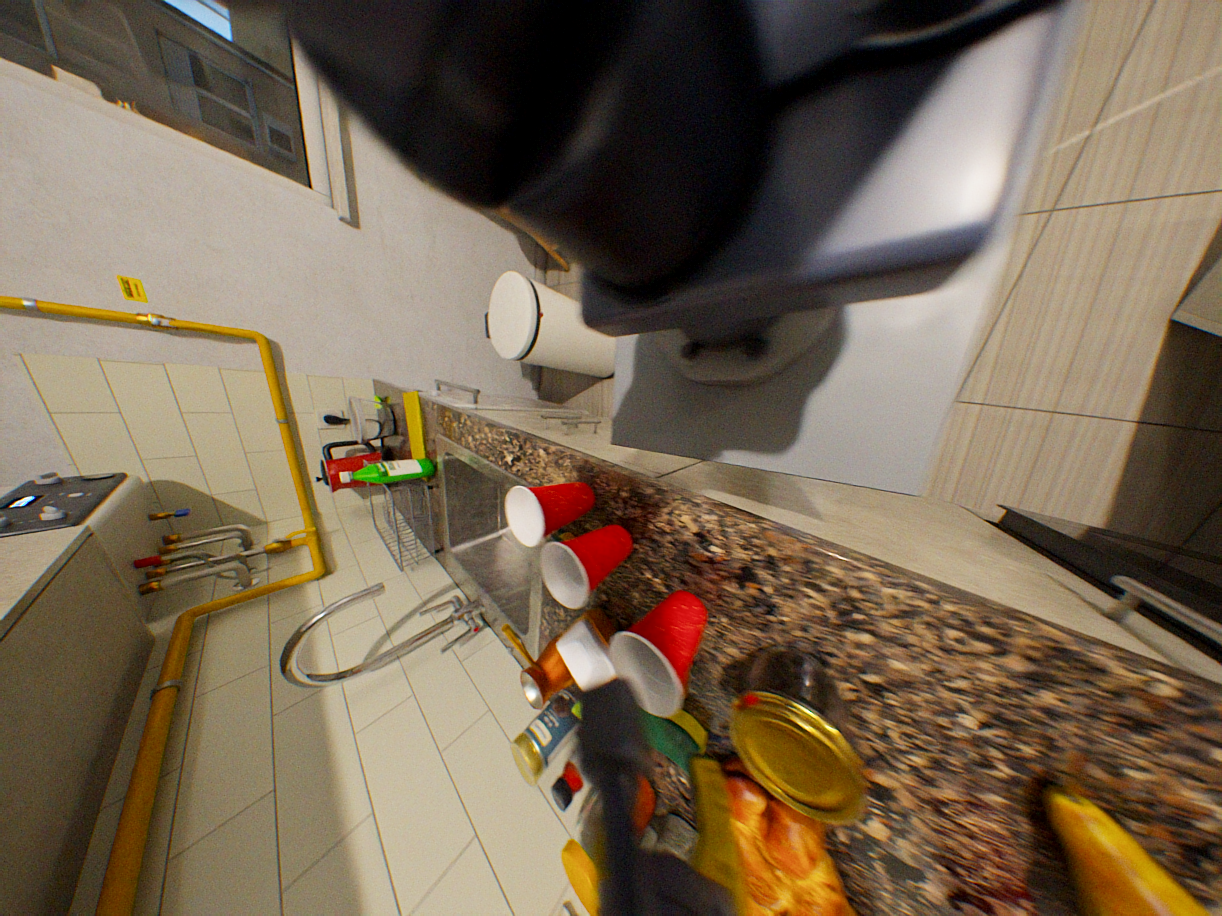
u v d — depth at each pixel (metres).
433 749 0.495
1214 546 0.528
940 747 0.200
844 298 0.107
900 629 0.204
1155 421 0.548
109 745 0.408
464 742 0.511
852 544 0.337
